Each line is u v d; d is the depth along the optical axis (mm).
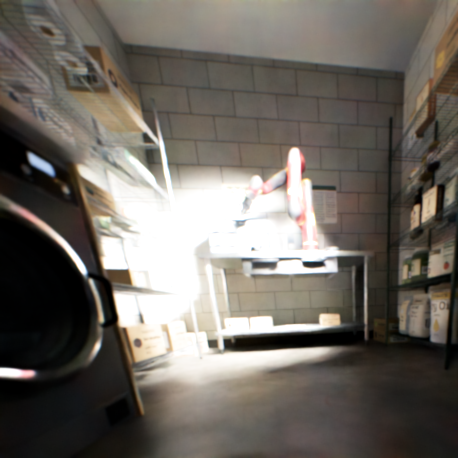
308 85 2279
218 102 2209
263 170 2394
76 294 673
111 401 801
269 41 2050
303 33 2001
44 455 582
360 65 2286
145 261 2077
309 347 2474
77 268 661
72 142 1175
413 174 1728
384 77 2355
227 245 2272
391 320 2437
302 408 944
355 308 2806
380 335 2651
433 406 910
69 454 644
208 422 857
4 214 503
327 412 898
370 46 2123
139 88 2103
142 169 1484
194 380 1415
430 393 1045
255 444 701
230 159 2330
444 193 1585
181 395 1159
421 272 1713
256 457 638
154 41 2013
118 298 1720
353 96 2355
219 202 2404
